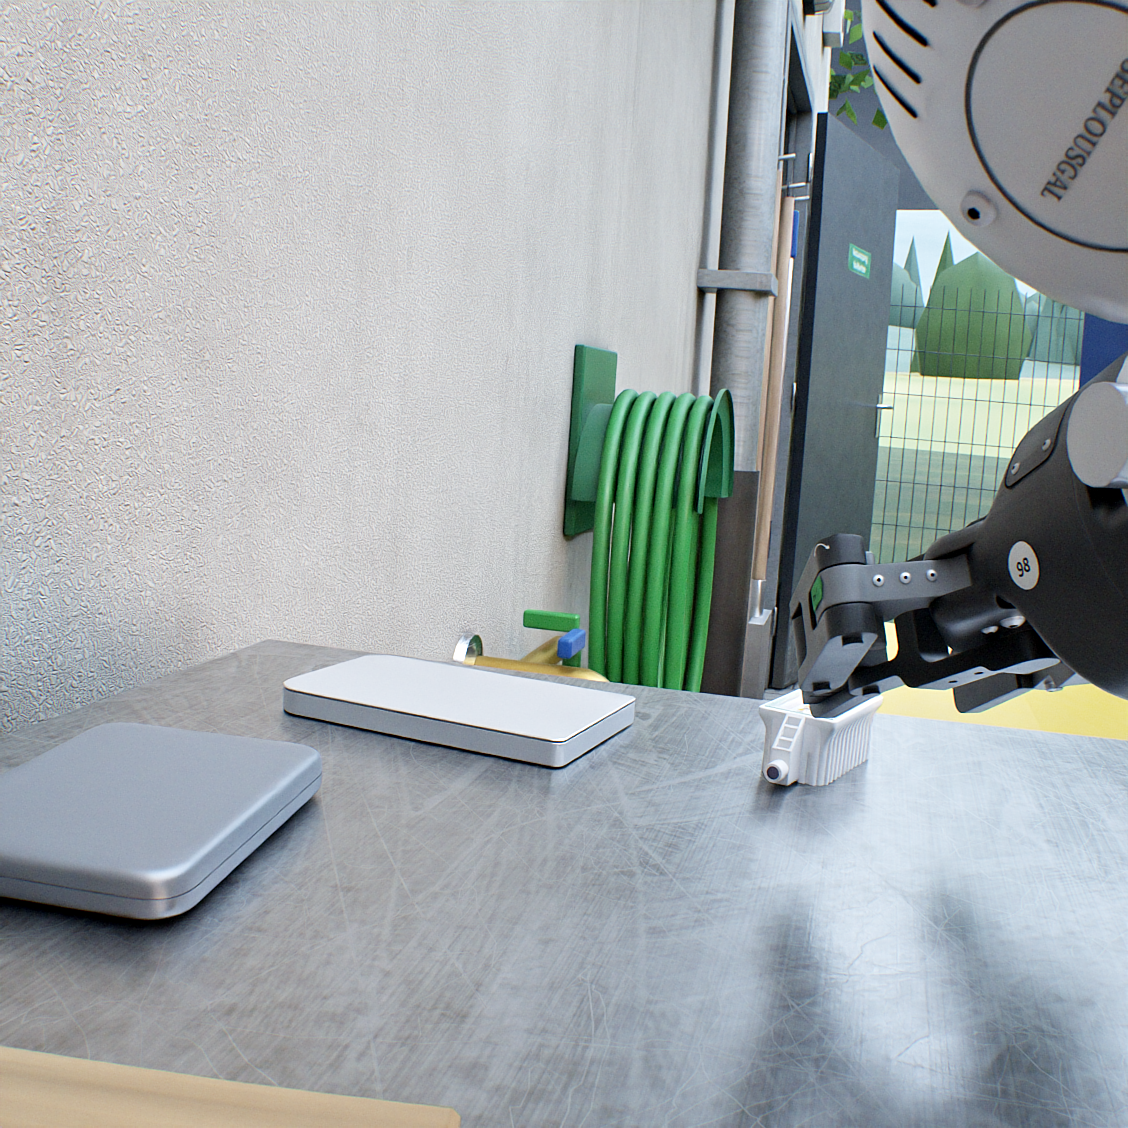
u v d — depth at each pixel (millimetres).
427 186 819
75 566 489
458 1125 188
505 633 1112
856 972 275
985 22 112
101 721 433
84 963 253
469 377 946
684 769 427
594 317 1324
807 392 4213
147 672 549
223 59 552
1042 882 335
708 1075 228
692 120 1813
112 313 495
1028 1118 215
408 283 806
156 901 271
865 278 4666
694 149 1853
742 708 519
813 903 315
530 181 1046
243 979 253
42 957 253
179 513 564
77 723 428
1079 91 109
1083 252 124
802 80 3704
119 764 341
